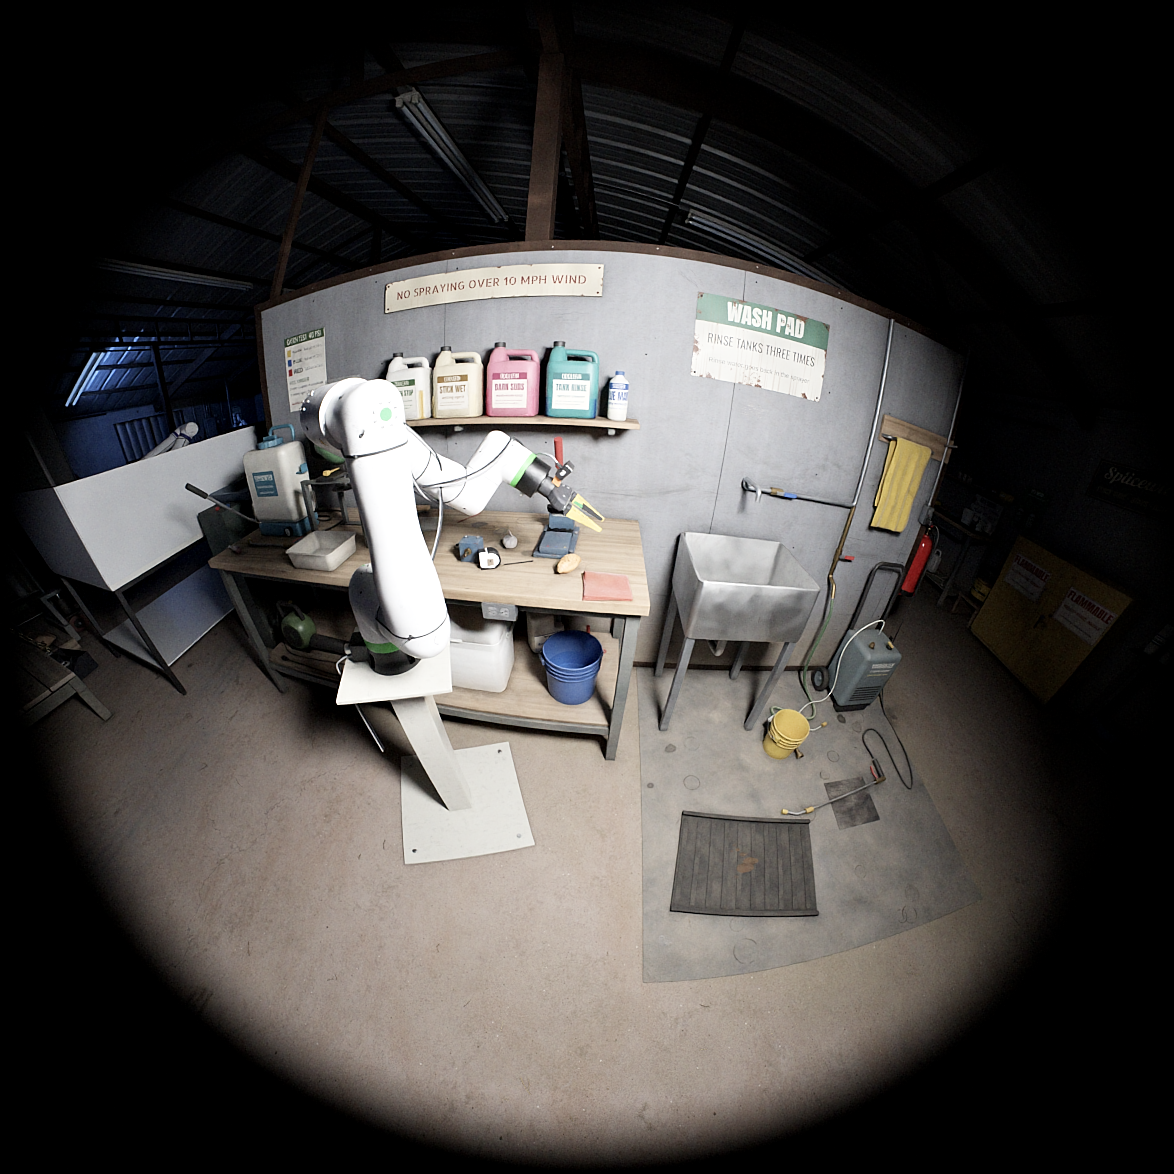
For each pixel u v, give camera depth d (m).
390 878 0.919
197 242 1.909
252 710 1.398
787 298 1.074
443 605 0.649
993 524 2.337
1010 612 1.900
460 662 1.434
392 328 1.205
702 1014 0.591
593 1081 0.433
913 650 2.207
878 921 0.741
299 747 1.306
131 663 1.348
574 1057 0.489
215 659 1.624
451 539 1.355
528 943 0.805
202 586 1.949
